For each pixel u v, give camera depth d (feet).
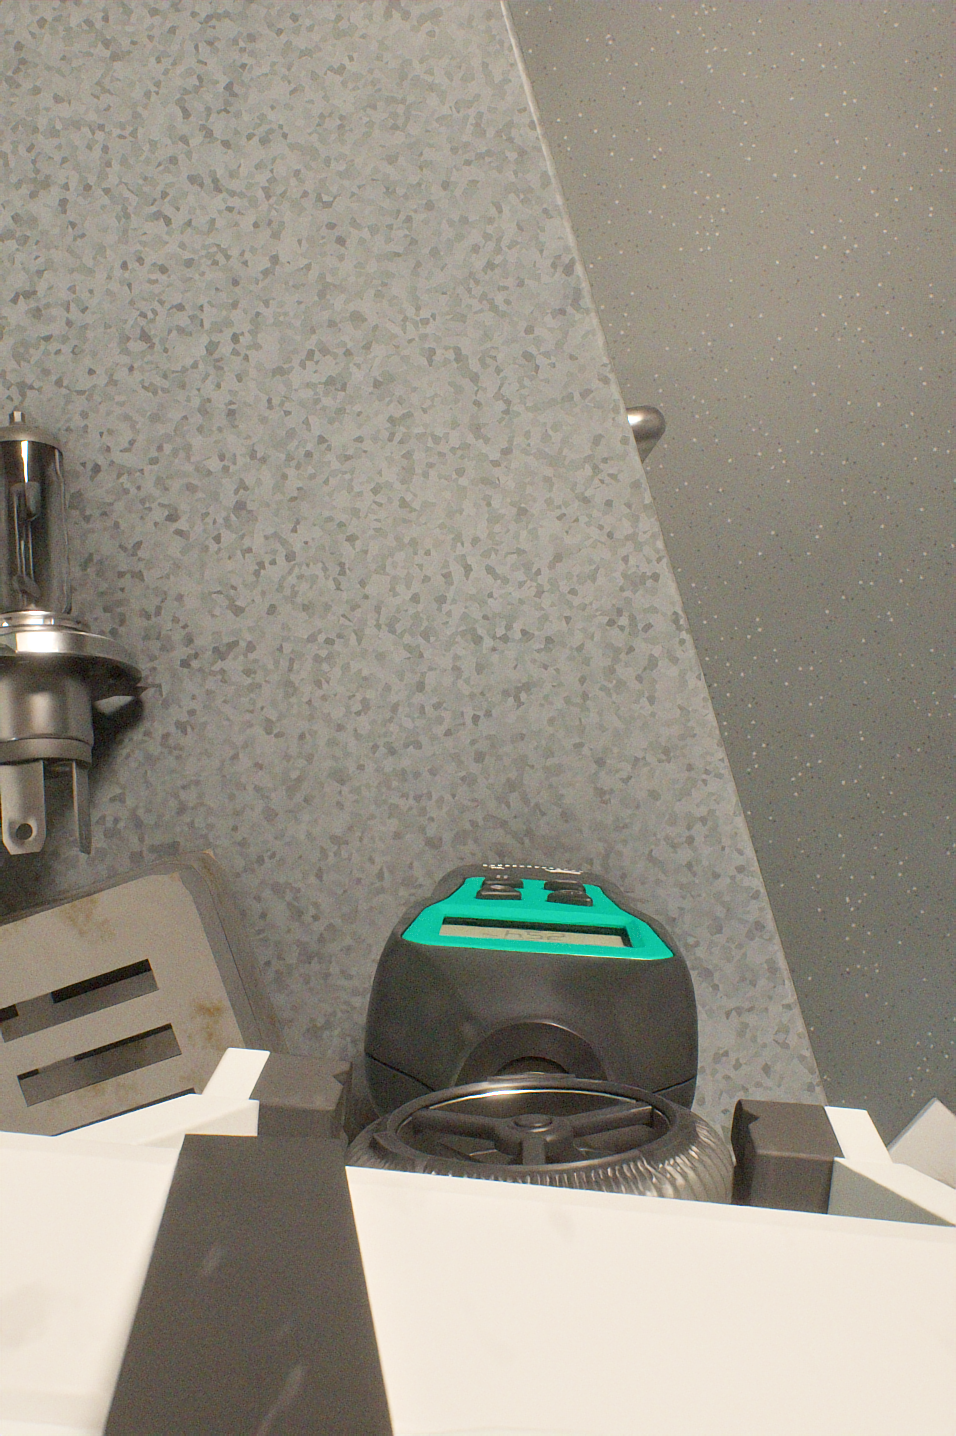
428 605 1.084
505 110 1.073
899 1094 4.097
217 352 1.084
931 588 4.058
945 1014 4.088
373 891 1.091
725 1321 0.376
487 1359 0.352
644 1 4.042
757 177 4.044
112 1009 0.987
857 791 4.079
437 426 1.081
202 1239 0.346
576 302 1.075
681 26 4.040
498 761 1.086
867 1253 0.414
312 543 1.086
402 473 1.082
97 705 1.094
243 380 1.084
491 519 1.081
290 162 1.079
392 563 1.084
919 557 4.057
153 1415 0.246
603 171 4.057
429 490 1.082
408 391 1.081
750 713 4.083
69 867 1.098
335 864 1.091
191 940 0.985
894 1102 4.098
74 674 1.008
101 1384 0.332
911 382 4.046
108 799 1.096
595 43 4.049
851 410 4.053
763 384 4.059
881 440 4.052
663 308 4.062
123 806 1.095
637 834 1.084
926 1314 0.386
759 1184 0.549
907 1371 0.361
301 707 1.089
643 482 1.078
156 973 0.986
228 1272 0.323
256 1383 0.263
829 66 4.030
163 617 1.091
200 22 1.078
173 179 1.082
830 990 4.096
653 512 1.079
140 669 1.029
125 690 1.077
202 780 1.093
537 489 1.079
